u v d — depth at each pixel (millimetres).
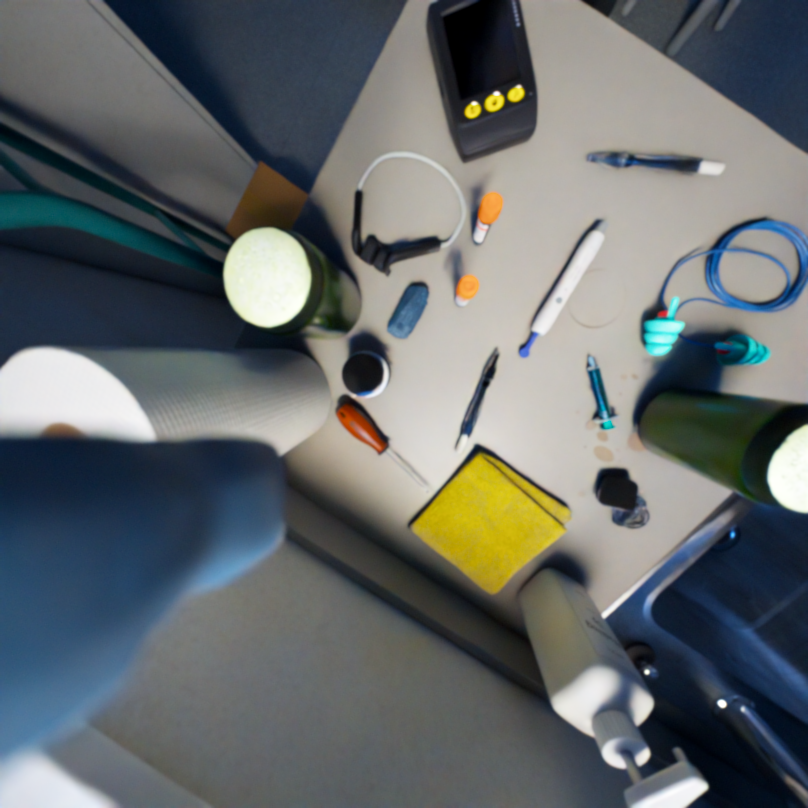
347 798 174
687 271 273
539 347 306
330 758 186
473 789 214
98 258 646
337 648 251
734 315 275
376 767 195
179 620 204
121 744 144
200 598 224
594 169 267
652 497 321
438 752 223
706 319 279
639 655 349
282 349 322
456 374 323
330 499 375
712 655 364
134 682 166
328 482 370
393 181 293
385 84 276
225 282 201
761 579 483
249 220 736
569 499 334
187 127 647
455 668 299
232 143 761
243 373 206
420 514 358
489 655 321
